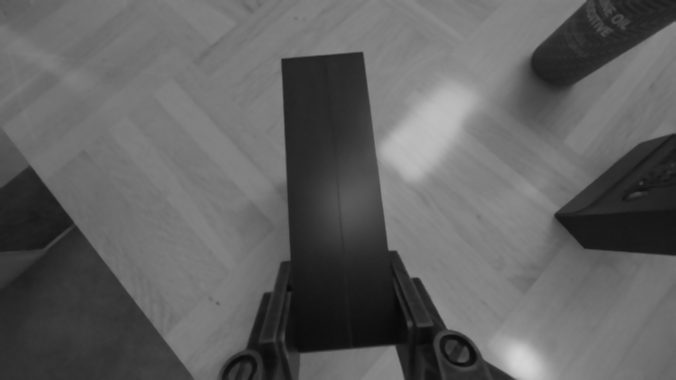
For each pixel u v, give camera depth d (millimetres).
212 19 275
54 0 286
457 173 233
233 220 229
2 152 637
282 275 95
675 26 261
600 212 183
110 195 236
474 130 242
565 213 212
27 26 279
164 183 237
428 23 268
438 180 232
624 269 213
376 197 93
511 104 246
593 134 238
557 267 214
